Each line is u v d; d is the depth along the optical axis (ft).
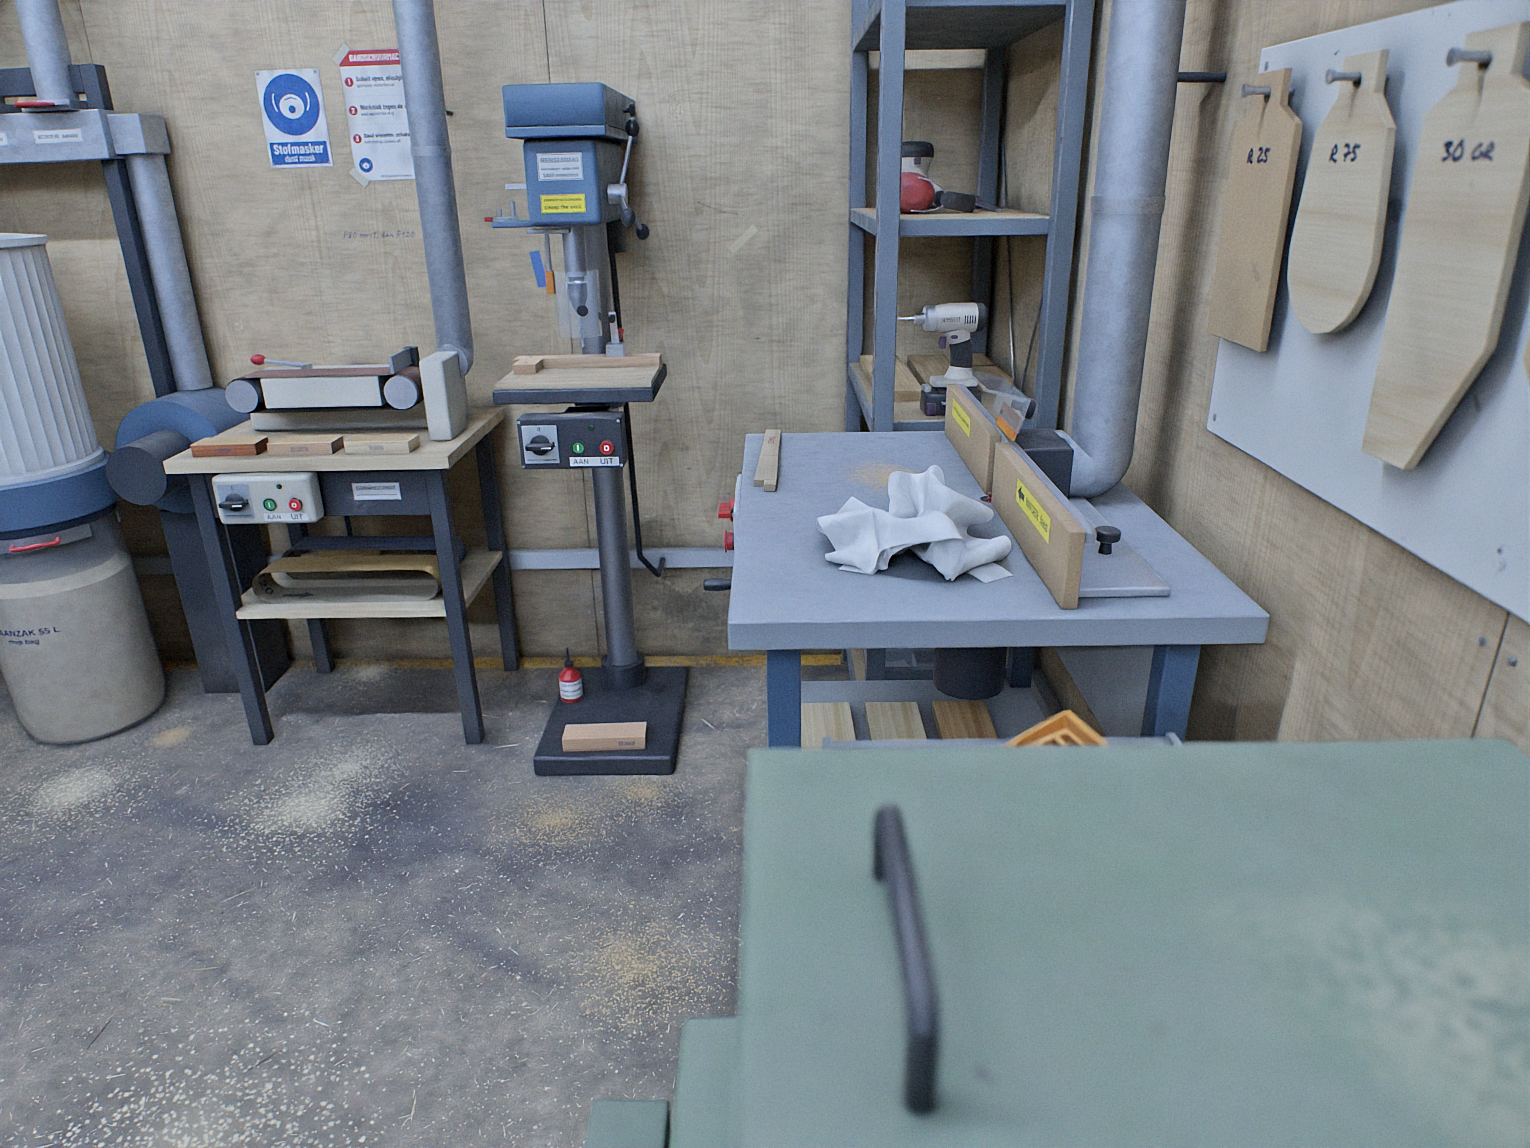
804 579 3.794
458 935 6.184
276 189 8.121
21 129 7.468
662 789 7.637
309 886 6.631
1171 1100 1.100
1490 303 2.328
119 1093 5.095
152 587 9.522
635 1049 5.349
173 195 8.142
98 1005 5.658
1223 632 3.446
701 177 8.062
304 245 8.292
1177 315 4.501
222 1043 5.403
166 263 8.044
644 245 8.271
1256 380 3.686
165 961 5.987
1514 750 1.742
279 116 7.897
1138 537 4.160
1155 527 4.272
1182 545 4.063
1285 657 3.576
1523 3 2.295
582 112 6.249
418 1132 4.883
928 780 1.700
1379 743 1.776
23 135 7.485
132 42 7.699
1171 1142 1.052
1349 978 1.260
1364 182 2.828
